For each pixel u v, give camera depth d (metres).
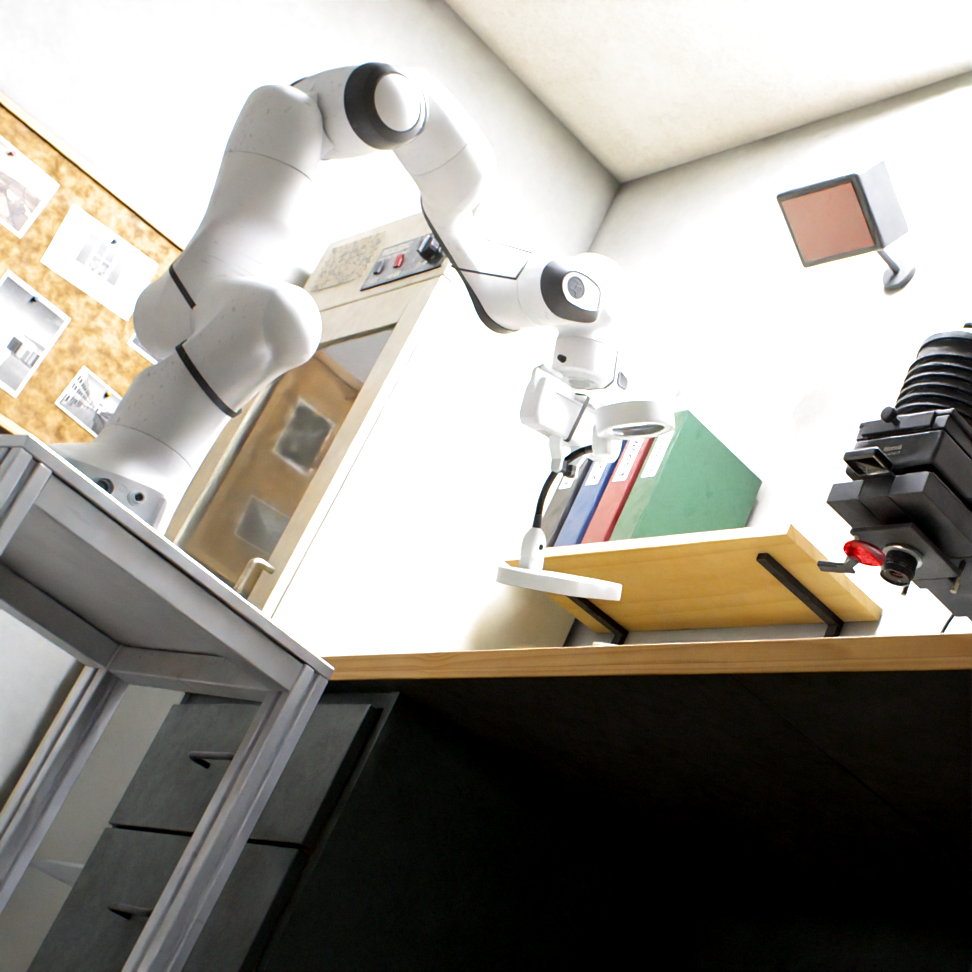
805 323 3.145
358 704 2.107
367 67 2.049
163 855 2.213
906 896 2.108
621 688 1.808
